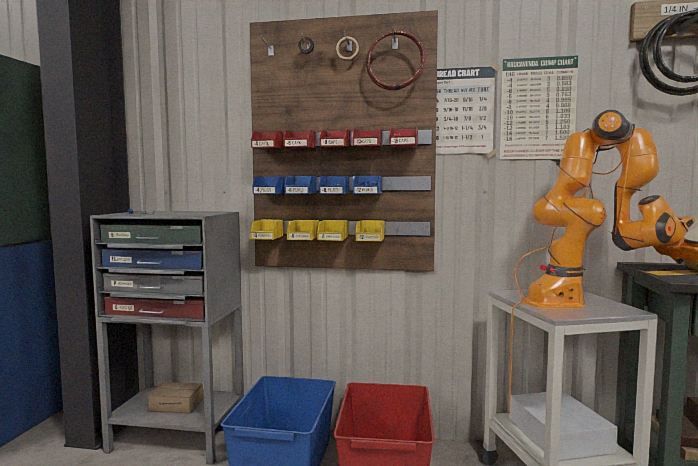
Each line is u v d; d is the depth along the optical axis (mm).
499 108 2020
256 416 2137
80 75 2113
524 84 1988
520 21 1974
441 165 2089
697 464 1676
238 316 2287
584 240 1698
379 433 2160
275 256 2237
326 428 2080
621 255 1995
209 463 2020
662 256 1971
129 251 2010
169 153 2305
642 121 1950
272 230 2192
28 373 2303
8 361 2192
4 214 2183
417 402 2138
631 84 1924
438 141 2072
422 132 2053
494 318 1938
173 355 2431
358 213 2148
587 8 1924
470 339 2139
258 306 2300
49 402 2434
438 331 2164
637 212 1988
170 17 2232
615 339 2032
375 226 2126
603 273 2018
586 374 2067
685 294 1577
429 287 2148
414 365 2218
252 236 2092
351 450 1713
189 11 2214
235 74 2205
